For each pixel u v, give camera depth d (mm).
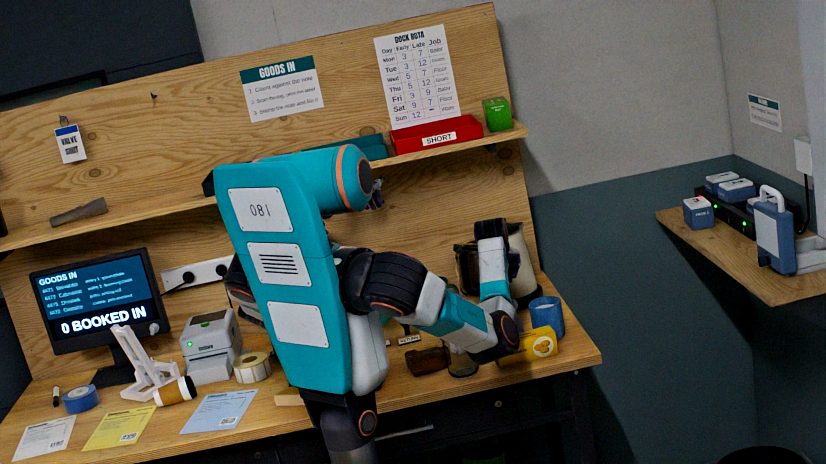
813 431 2678
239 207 1719
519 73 2759
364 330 1757
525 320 2459
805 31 1834
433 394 2165
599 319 3004
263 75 2552
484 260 2091
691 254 2972
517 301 2536
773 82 2471
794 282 2127
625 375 3070
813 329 2549
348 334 1735
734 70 2727
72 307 2571
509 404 2242
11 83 2558
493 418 2249
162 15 2549
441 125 2627
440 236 2728
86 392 2449
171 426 2244
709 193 2759
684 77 2807
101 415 2389
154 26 2556
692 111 2840
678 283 2996
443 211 2708
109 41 2554
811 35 1812
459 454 2524
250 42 2662
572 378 2232
